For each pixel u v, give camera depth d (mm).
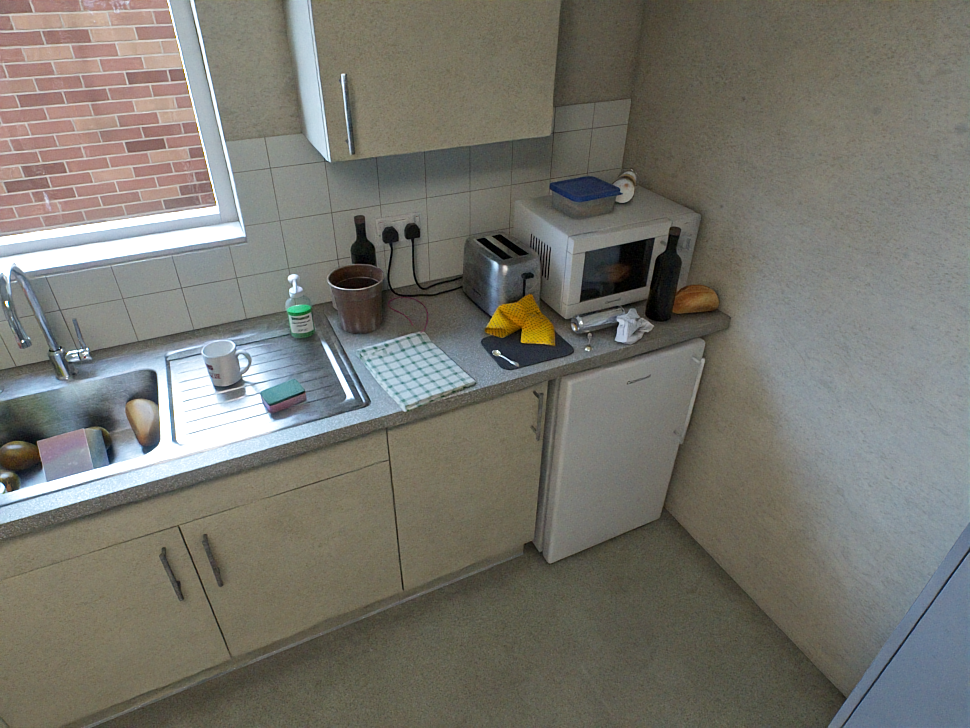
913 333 1357
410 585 1905
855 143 1375
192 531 1431
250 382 1566
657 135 1943
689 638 1935
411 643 1921
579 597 2058
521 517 1973
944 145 1214
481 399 1560
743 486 1963
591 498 2014
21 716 1498
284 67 1532
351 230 1825
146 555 1410
